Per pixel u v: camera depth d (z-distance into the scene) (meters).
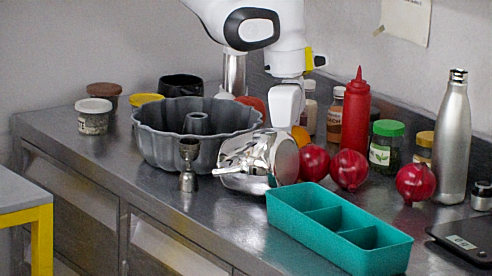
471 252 2.359
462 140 2.564
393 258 2.278
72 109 3.053
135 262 2.677
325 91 3.047
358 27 2.985
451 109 2.552
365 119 2.738
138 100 2.942
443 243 2.402
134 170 2.710
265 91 3.226
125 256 2.705
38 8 3.004
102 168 2.721
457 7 2.735
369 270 2.258
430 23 2.804
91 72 3.134
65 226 2.888
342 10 3.018
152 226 2.640
